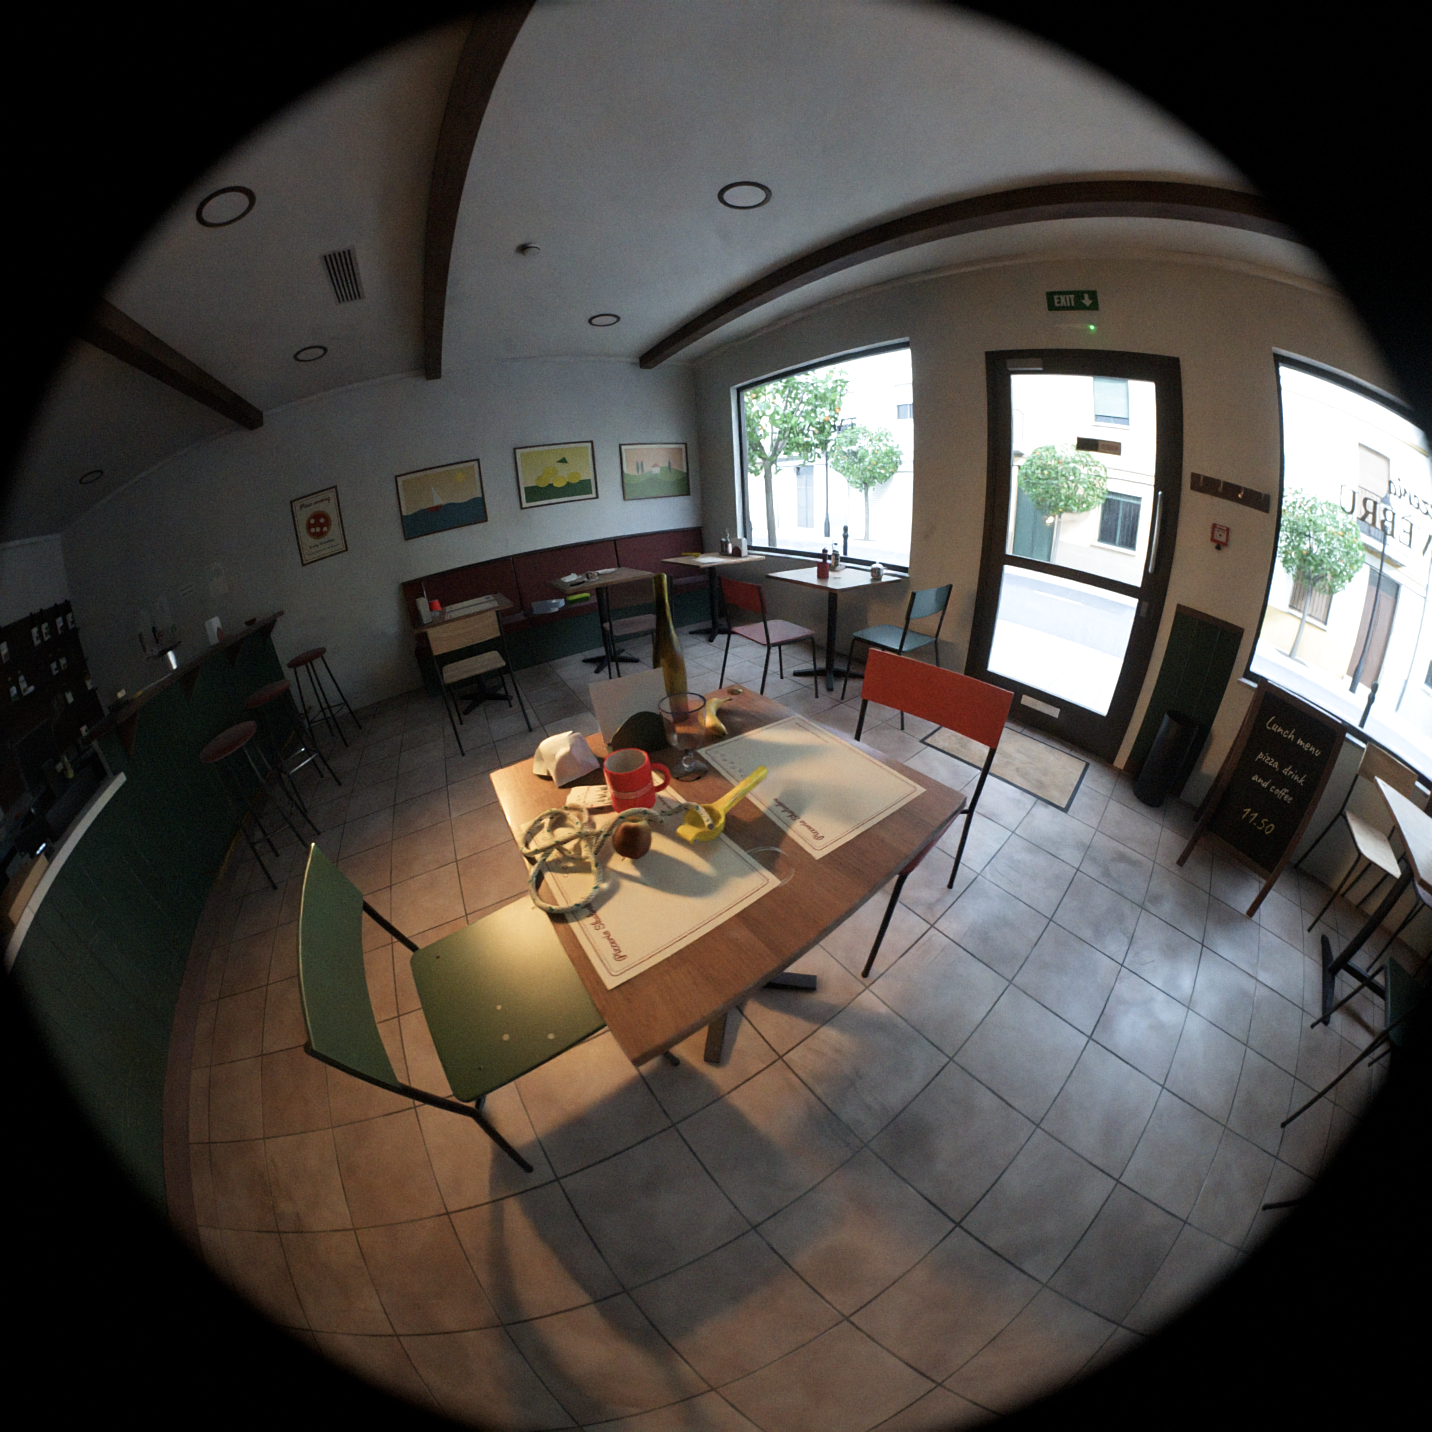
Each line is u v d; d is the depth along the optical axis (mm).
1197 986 698
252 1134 353
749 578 4207
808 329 2453
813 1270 396
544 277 1565
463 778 2141
